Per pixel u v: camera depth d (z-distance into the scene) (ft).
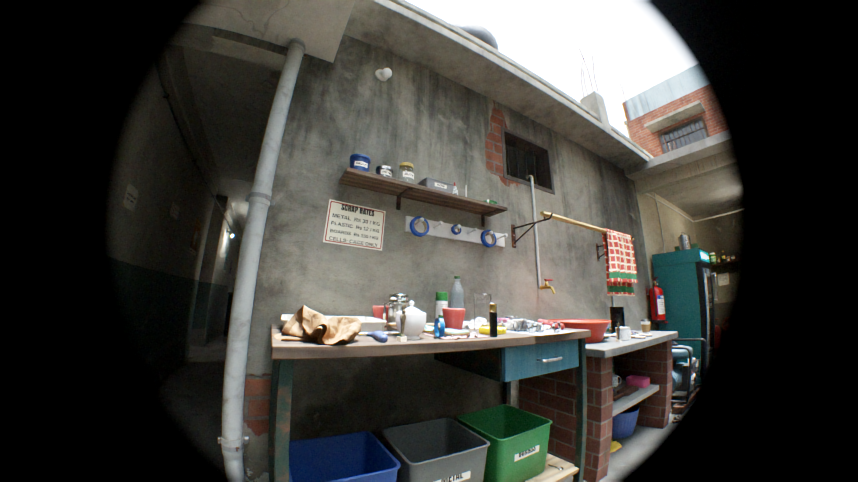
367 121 5.189
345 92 5.086
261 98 7.554
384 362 4.410
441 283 5.241
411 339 2.963
